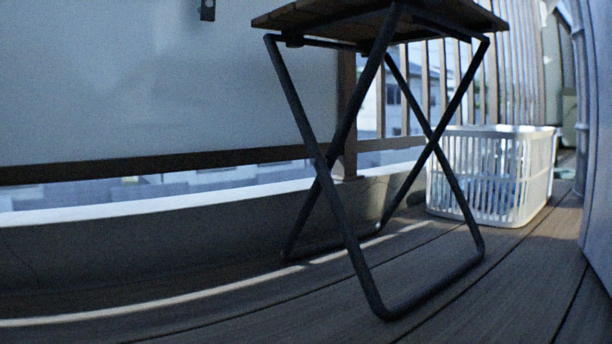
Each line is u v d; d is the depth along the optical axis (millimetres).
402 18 470
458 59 1065
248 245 608
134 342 312
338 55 747
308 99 707
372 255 582
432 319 364
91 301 377
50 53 412
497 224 666
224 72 594
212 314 389
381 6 392
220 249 575
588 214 441
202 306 407
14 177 380
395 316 368
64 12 417
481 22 452
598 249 369
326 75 732
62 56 425
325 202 711
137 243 486
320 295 447
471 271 480
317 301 430
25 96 393
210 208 561
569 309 329
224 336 343
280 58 495
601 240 363
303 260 570
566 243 519
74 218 434
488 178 680
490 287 420
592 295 326
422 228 709
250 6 614
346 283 481
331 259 572
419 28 523
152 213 502
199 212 550
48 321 304
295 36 535
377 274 505
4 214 404
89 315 342
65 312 335
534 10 1738
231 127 609
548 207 764
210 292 448
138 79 504
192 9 548
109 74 475
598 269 352
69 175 436
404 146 890
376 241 650
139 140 512
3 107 371
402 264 536
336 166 774
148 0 500
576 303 321
